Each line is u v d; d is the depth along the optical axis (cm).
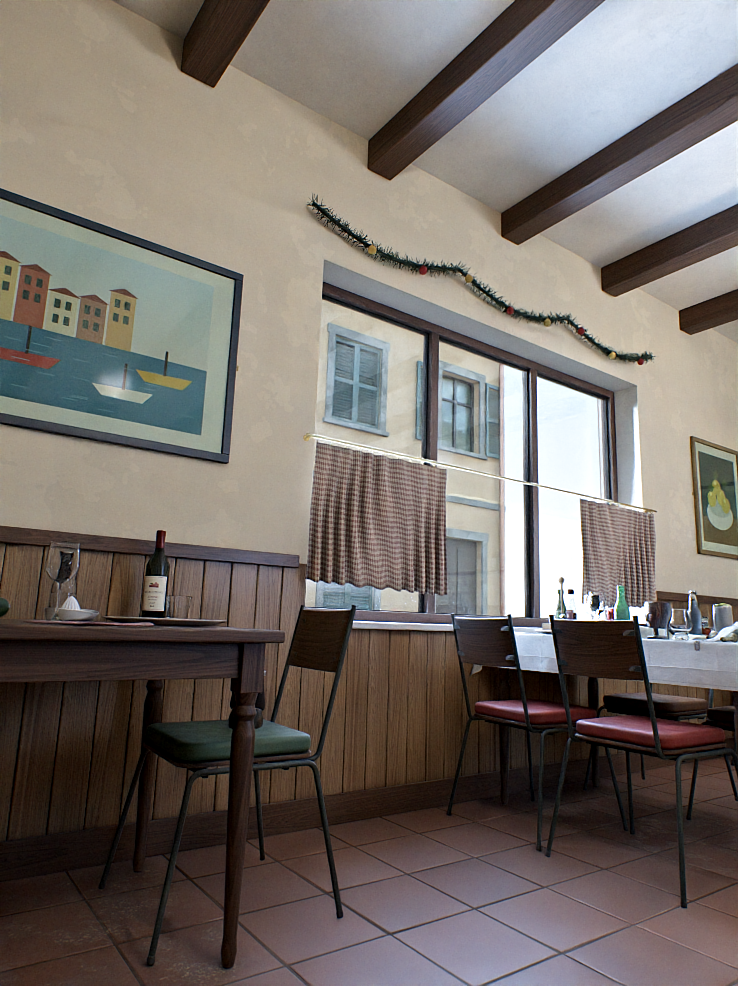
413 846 234.9
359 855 223.7
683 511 442.0
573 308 399.6
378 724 276.0
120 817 193.1
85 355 225.2
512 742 319.9
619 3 244.1
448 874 209.7
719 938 171.6
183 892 188.7
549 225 355.6
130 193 244.0
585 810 289.3
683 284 439.9
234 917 150.2
